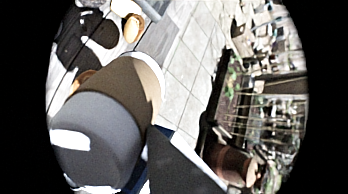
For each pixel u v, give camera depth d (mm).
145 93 75
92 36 275
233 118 2068
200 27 1800
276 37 4756
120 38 318
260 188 1517
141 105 66
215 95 1873
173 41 429
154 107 84
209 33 1934
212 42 1976
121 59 91
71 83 246
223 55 2199
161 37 398
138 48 349
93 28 276
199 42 1774
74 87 220
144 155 952
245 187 2712
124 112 54
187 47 1629
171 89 1440
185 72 1583
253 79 2521
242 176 1226
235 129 2152
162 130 456
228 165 1343
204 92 1805
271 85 2378
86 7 262
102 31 289
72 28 245
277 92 2155
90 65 272
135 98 64
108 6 297
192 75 1661
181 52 1552
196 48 1730
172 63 1459
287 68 4755
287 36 5473
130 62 88
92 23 274
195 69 1701
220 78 1964
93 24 275
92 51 275
